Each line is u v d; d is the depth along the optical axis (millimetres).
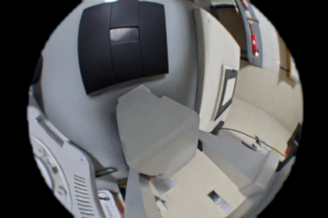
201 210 148
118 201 187
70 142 69
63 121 56
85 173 56
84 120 82
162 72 112
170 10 67
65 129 61
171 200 216
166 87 143
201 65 152
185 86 168
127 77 89
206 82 170
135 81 108
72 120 68
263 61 358
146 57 89
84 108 77
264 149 254
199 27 101
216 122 381
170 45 108
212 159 53
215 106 262
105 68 68
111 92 94
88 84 63
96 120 95
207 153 59
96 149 109
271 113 465
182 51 124
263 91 527
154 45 86
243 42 468
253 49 267
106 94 91
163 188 196
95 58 55
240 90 859
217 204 148
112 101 100
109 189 179
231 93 326
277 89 301
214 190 216
